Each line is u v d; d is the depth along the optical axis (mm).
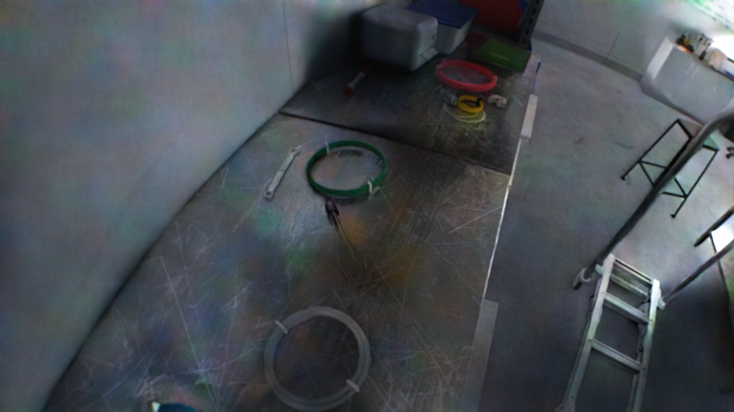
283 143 519
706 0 2910
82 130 218
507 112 745
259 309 373
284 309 384
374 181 506
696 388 1674
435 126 645
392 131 604
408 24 624
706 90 3507
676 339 1806
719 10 2954
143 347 301
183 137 361
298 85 595
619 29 3495
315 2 512
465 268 488
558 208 2069
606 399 1501
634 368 1302
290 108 571
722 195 2956
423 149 598
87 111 216
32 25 142
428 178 561
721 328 1969
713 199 2835
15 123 157
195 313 343
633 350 1683
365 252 457
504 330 1542
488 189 586
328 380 360
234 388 320
